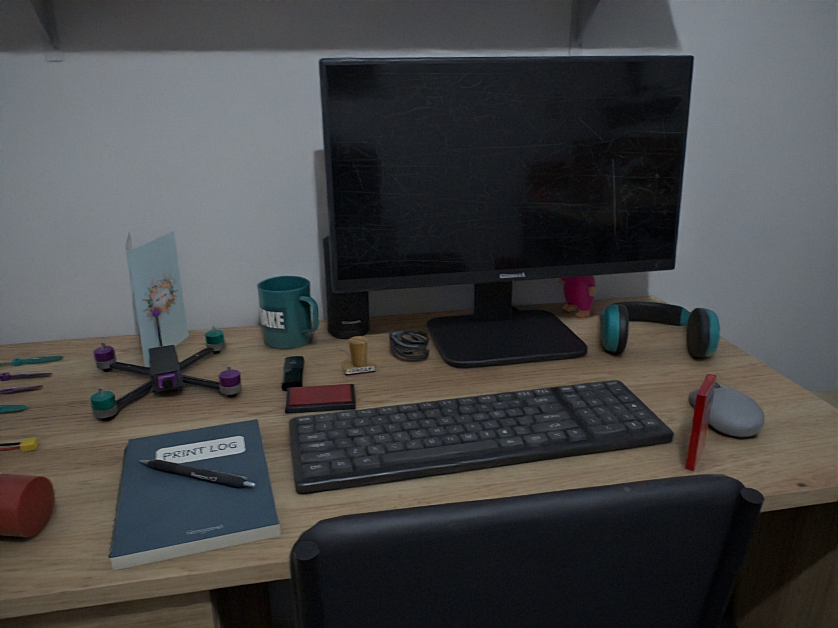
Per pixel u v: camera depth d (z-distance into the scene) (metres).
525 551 0.553
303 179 1.100
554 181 0.983
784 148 1.245
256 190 1.092
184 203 1.078
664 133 0.994
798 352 1.417
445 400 0.840
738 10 1.139
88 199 1.048
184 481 0.702
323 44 1.035
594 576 0.584
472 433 0.773
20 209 1.035
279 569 0.612
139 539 0.617
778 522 0.949
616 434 0.781
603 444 0.767
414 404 0.831
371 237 0.956
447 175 0.951
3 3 0.939
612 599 0.604
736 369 0.974
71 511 0.679
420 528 0.524
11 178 1.017
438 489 0.709
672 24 1.126
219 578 0.603
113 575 0.594
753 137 1.226
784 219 1.298
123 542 0.614
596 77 0.952
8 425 0.841
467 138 0.942
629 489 0.557
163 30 0.987
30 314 1.092
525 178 0.974
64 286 1.087
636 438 0.776
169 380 0.885
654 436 0.781
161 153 1.045
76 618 0.607
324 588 0.533
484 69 0.920
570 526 0.548
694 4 1.122
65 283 1.086
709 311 0.991
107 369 0.983
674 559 0.592
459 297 1.225
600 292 1.277
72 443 0.800
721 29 1.145
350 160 0.920
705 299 1.327
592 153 0.982
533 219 0.994
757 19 1.151
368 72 0.893
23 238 1.050
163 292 1.023
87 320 1.113
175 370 0.898
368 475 0.712
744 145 1.228
